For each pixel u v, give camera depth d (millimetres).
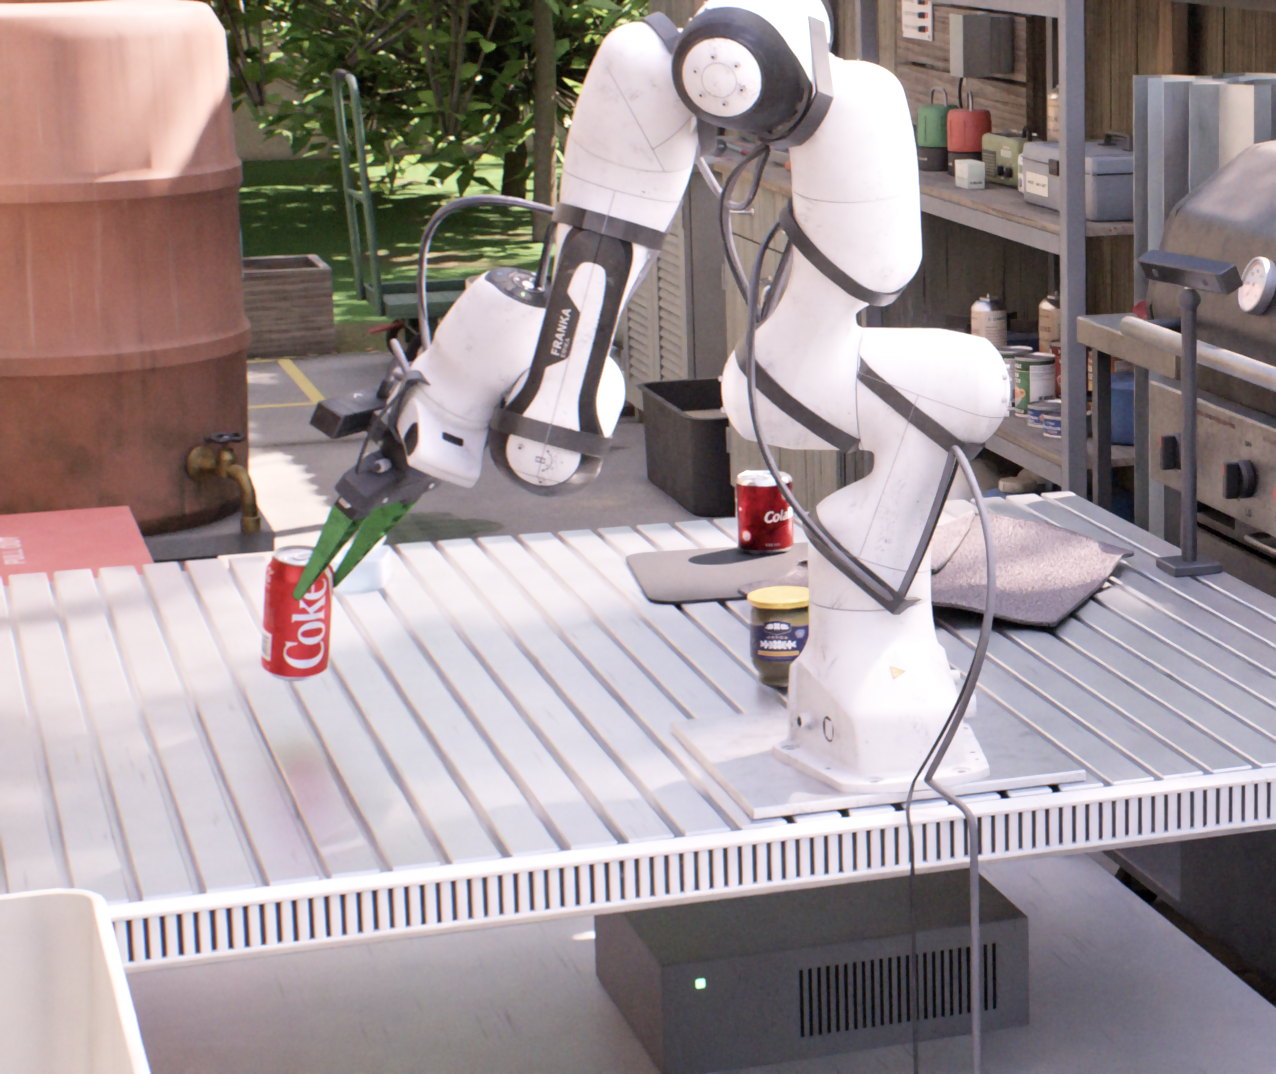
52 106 5000
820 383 2774
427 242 2864
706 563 3669
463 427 2844
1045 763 2833
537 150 12760
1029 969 3707
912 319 6514
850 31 8061
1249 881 4074
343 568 2971
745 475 3730
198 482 5249
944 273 6525
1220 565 3643
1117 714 3037
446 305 9286
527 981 3662
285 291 9785
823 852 2682
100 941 1962
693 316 7966
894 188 2720
